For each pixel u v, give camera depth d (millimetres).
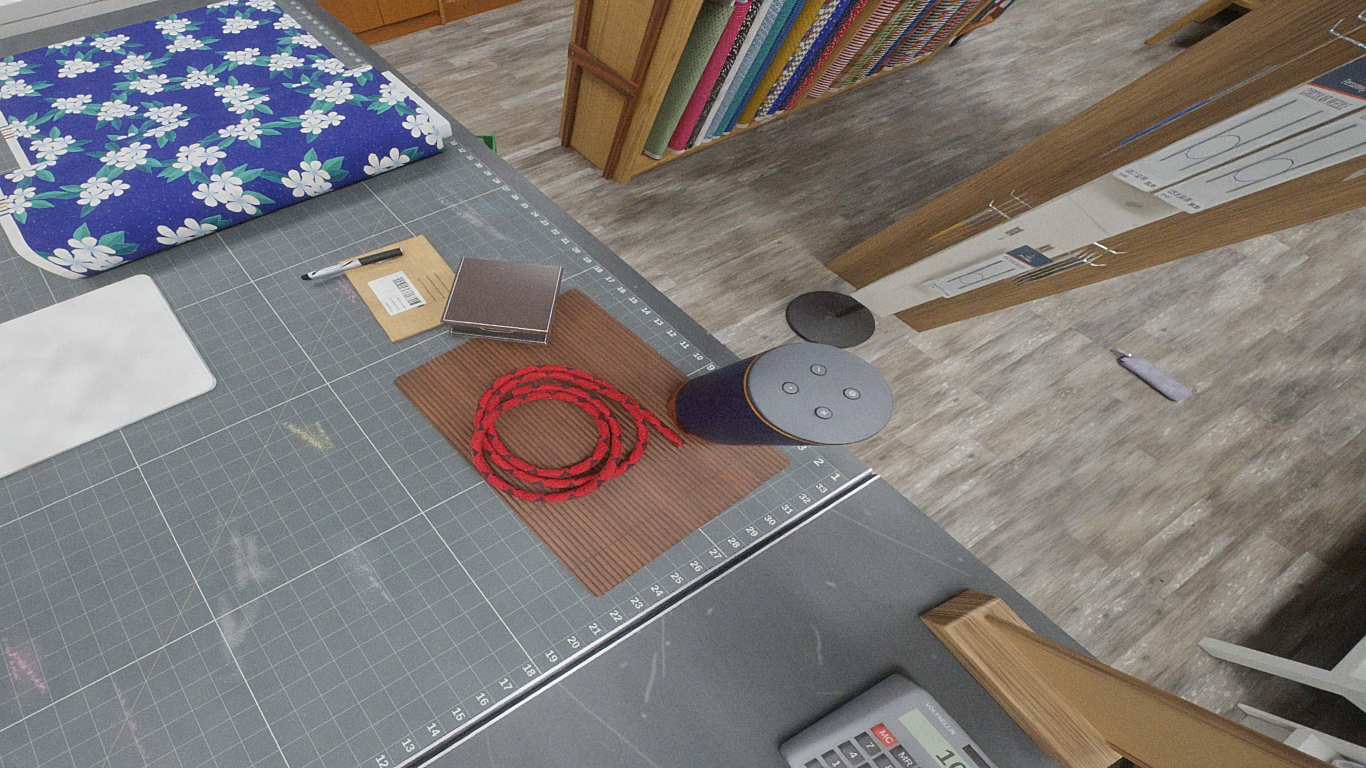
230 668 273
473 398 343
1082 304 1424
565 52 1978
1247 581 1088
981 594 281
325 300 386
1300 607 1065
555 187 1636
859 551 301
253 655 276
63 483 320
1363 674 863
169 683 270
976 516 1152
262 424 339
